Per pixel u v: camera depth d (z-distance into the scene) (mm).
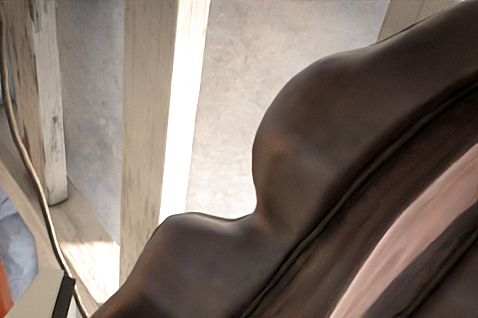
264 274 106
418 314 102
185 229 110
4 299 1797
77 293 732
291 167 100
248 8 1010
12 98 1439
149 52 750
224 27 1050
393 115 95
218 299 108
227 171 1263
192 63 738
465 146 86
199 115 1184
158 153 833
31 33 1019
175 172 861
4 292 1776
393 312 102
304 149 99
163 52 726
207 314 109
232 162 1242
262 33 1034
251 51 1066
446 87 93
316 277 100
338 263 96
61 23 1215
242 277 107
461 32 93
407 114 94
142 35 748
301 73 104
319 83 100
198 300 109
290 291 104
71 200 1328
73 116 1367
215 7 1029
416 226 91
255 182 107
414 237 92
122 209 1005
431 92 94
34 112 1154
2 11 591
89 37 1191
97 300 1227
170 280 110
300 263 105
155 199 895
